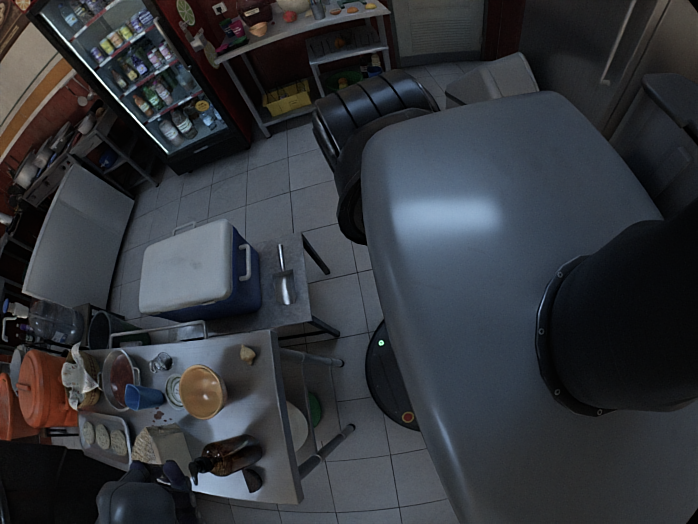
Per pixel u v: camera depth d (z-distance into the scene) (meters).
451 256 0.107
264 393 0.567
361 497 1.087
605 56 0.507
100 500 0.108
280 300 1.061
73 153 1.570
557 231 0.100
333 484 1.141
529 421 0.077
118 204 2.036
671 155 0.078
